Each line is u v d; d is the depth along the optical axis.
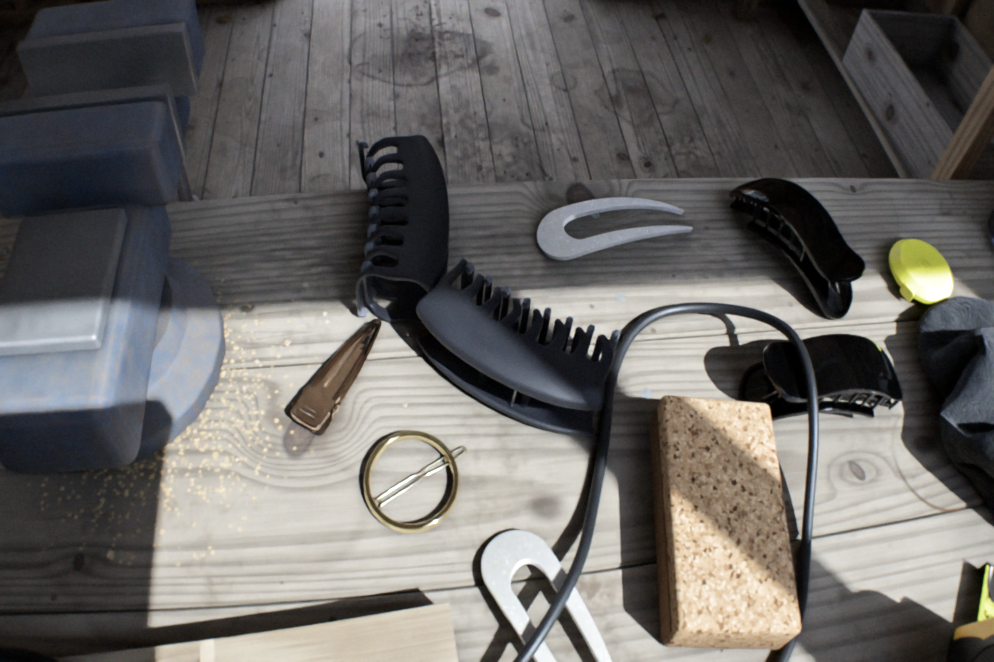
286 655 0.301
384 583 0.344
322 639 0.306
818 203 0.452
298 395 0.394
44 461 0.304
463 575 0.350
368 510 0.363
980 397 0.391
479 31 2.066
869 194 0.520
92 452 0.304
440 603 0.342
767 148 1.907
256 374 0.398
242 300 0.423
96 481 0.356
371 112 1.844
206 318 0.395
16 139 0.319
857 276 0.427
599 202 0.468
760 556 0.335
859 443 0.406
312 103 1.847
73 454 0.303
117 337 0.309
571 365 0.375
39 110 0.334
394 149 1.778
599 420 0.401
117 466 0.316
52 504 0.347
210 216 0.455
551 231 0.460
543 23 2.114
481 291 0.415
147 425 0.359
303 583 0.341
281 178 1.699
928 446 0.408
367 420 0.389
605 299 0.445
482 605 0.343
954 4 1.861
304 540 0.352
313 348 0.410
